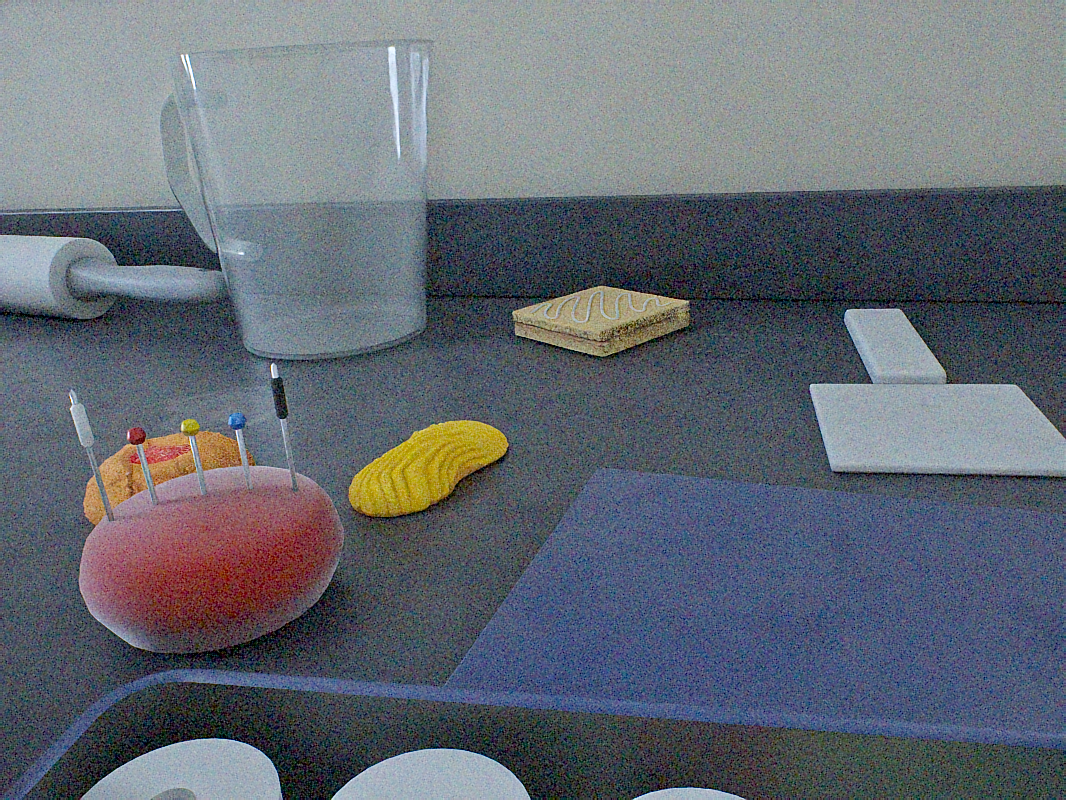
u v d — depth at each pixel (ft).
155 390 1.419
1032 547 0.755
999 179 1.550
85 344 1.709
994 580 0.713
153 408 1.339
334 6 1.783
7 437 1.263
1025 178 1.537
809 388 1.241
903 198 1.556
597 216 1.725
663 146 1.694
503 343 1.538
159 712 0.461
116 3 1.919
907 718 0.574
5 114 2.103
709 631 0.674
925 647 0.640
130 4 1.910
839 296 1.646
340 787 0.463
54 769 0.406
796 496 0.868
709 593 0.722
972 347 1.360
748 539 0.798
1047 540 0.764
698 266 1.702
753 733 0.402
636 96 1.676
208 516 0.766
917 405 1.124
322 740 0.453
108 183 2.088
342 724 0.447
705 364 1.366
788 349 1.408
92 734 0.431
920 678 0.610
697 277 1.710
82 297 1.851
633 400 1.241
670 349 1.447
